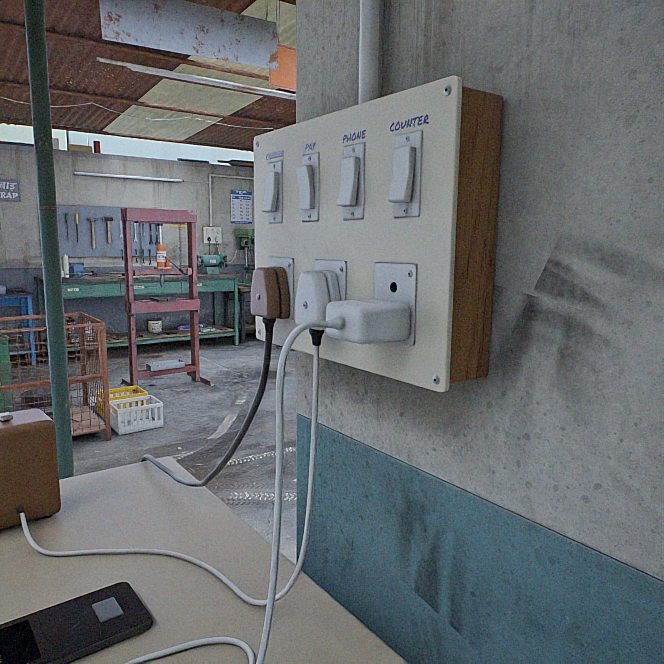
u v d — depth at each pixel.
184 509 0.716
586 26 0.326
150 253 6.668
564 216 0.347
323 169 0.459
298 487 0.636
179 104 5.307
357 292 0.437
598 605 0.351
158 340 6.213
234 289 6.672
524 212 0.370
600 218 0.329
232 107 5.431
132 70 3.977
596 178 0.329
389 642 0.525
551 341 0.362
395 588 0.511
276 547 0.366
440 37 0.415
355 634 0.490
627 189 0.315
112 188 6.342
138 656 0.462
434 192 0.363
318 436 0.594
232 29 2.814
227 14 2.791
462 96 0.350
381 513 0.519
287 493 2.798
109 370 5.425
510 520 0.400
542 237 0.361
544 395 0.369
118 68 4.352
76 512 0.706
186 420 3.927
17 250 5.874
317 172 0.465
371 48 0.450
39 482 0.672
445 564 0.457
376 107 0.401
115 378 5.111
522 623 0.399
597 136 0.326
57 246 1.986
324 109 0.537
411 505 0.484
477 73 0.391
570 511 0.361
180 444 3.462
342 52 0.508
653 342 0.311
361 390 0.527
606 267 0.329
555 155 0.349
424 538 0.474
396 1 0.448
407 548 0.493
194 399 4.452
